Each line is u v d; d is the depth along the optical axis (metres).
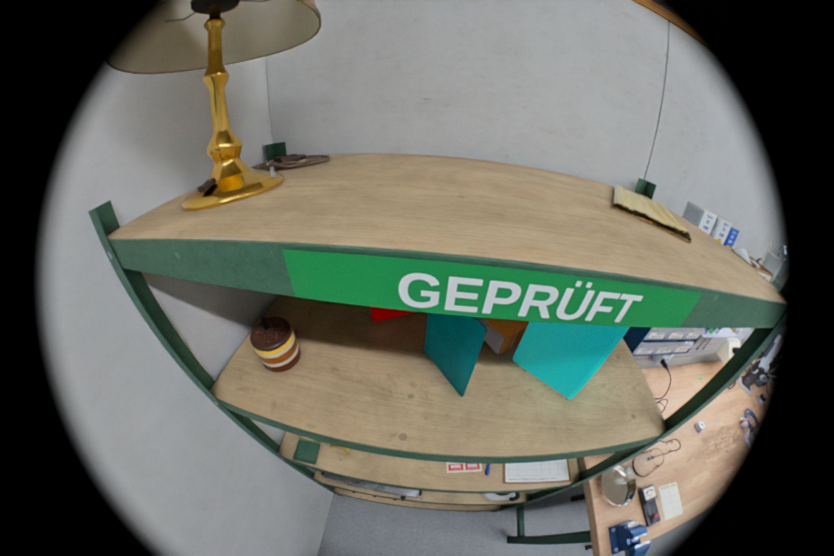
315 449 0.608
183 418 0.306
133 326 0.228
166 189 0.267
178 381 0.309
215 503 0.323
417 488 0.543
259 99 0.425
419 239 0.138
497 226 0.160
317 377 0.425
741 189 0.335
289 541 0.576
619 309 0.128
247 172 0.240
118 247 0.161
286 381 0.410
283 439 0.621
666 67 0.263
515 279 0.126
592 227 0.179
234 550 0.316
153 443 0.226
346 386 0.415
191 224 0.166
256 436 0.459
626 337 0.563
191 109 0.266
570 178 0.414
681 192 0.423
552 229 0.164
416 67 0.400
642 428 0.305
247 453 0.477
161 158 0.242
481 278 0.128
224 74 0.169
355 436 0.339
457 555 0.821
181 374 0.318
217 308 0.420
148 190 0.233
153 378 0.256
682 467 0.417
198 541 0.231
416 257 0.129
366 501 1.079
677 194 0.430
